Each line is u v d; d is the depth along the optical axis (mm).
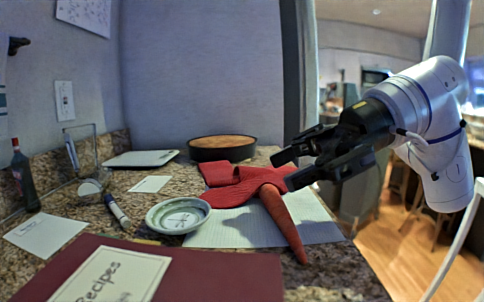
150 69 738
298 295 161
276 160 297
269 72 724
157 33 695
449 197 214
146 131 809
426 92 191
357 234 1517
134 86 759
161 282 152
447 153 204
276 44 692
